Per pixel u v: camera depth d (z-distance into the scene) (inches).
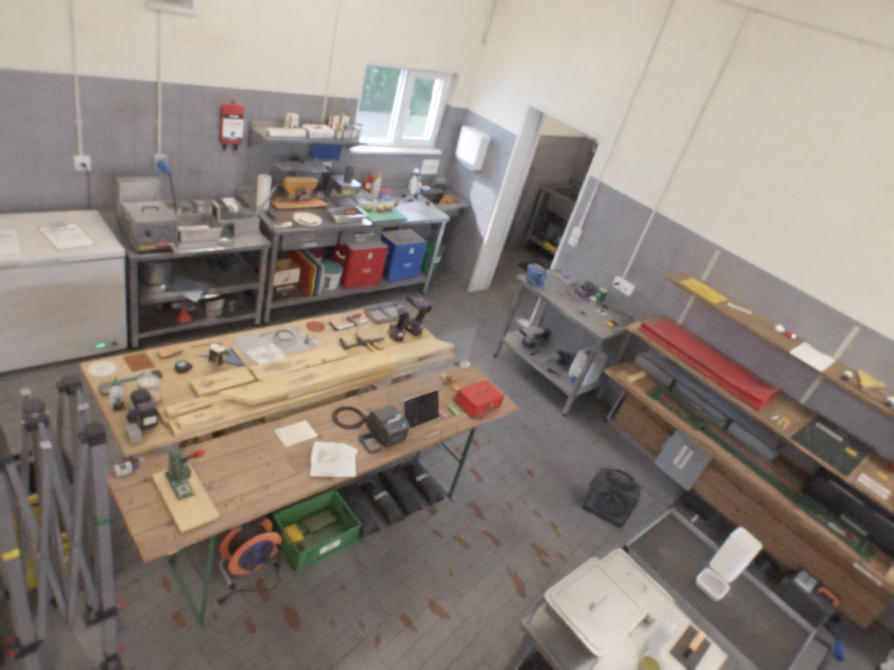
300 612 122.37
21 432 74.80
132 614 113.41
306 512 139.53
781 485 158.89
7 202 155.40
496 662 124.71
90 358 165.55
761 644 106.58
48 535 86.81
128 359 124.25
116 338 166.37
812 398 164.85
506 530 154.59
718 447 165.88
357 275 217.04
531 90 214.58
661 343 173.25
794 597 155.63
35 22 138.90
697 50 170.33
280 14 173.11
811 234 157.88
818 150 153.18
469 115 238.21
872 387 149.71
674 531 124.27
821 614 151.40
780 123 158.37
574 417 203.13
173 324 178.43
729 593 114.38
